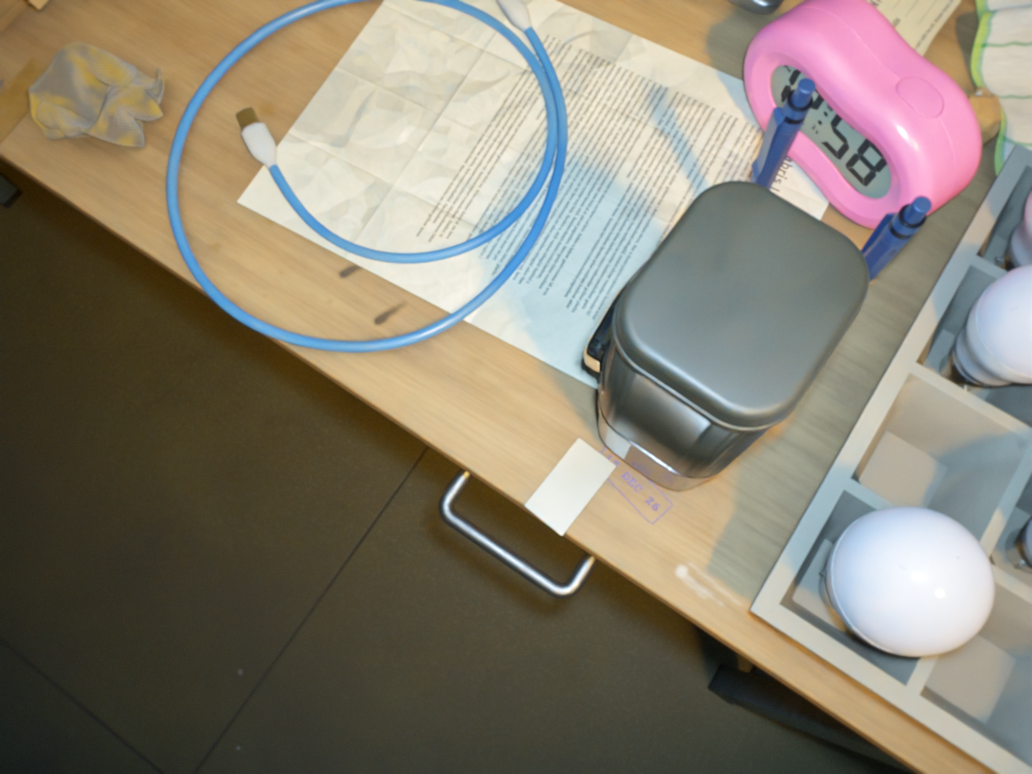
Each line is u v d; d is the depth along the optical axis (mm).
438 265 452
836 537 393
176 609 1183
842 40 387
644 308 263
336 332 443
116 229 466
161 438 1260
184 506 1227
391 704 1135
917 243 447
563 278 447
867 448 372
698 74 483
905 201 394
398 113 482
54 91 468
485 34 496
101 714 1144
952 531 298
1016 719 360
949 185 391
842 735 620
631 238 453
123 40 505
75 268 1352
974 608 288
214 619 1177
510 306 443
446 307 444
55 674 1162
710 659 1139
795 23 397
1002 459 377
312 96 488
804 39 392
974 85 475
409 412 428
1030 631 360
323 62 495
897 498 404
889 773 1089
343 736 1125
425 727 1125
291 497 1226
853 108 387
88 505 1233
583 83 484
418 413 428
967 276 395
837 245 267
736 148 467
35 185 1401
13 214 1386
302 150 476
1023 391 394
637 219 456
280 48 499
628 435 348
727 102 476
